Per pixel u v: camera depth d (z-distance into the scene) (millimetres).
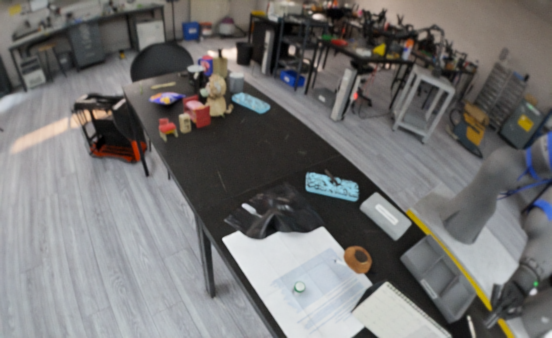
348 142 2369
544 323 575
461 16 3053
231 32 4289
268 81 3065
